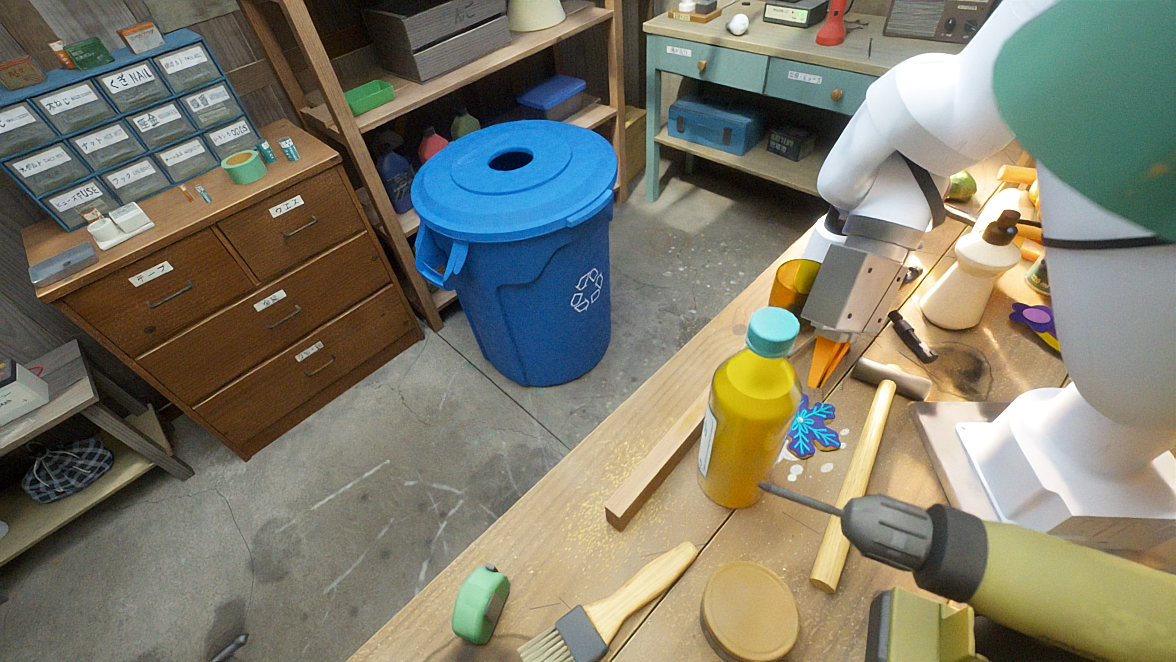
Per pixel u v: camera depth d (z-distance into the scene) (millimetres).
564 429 1648
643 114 2435
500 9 1639
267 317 1513
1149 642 266
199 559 1502
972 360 669
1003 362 662
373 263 1674
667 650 493
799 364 699
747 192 2405
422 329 2048
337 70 1693
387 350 1916
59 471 1494
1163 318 299
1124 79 166
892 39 1521
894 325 711
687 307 1948
